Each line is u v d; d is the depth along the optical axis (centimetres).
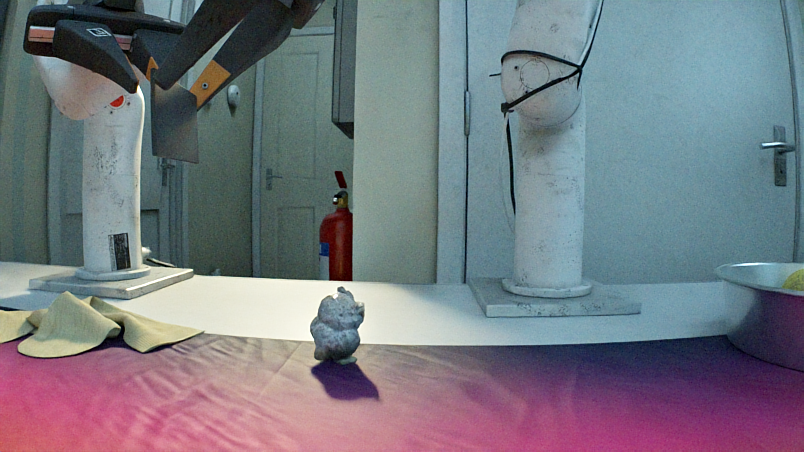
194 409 26.8
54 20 24.8
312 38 311.7
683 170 93.3
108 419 23.7
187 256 217.7
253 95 311.3
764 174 92.6
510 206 94.9
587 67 93.0
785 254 93.3
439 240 94.1
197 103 24.7
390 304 60.2
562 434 24.7
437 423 26.8
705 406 26.0
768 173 92.5
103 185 60.6
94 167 60.2
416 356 39.5
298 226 318.7
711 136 92.7
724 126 92.4
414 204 95.3
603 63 92.8
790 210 92.7
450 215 93.8
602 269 95.0
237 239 290.9
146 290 60.1
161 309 52.2
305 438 24.5
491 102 94.0
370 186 95.4
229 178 275.2
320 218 317.6
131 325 39.0
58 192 123.0
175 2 199.7
